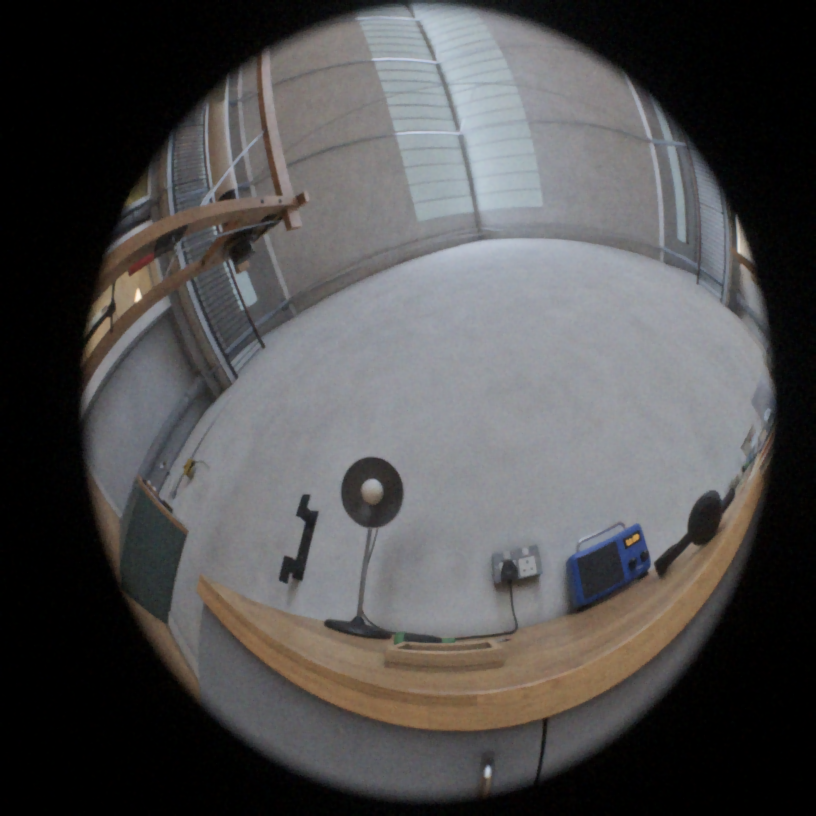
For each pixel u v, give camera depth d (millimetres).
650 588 134
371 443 1057
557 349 1218
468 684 91
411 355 1579
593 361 1056
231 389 2663
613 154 2245
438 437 982
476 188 5804
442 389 1215
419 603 523
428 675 118
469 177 5545
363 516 539
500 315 1726
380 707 71
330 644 175
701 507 102
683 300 1362
